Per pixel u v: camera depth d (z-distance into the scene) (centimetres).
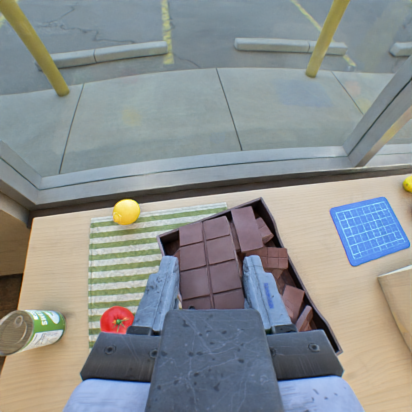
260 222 49.1
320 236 57.0
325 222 58.9
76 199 66.4
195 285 16.4
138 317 10.3
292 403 5.6
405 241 56.6
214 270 17.0
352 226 58.3
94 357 7.1
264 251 48.9
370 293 50.2
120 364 6.9
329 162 76.1
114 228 55.6
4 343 33.7
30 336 34.1
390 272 49.7
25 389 39.0
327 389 5.9
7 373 40.0
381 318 47.4
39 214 66.4
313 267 53.2
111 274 50.4
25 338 34.1
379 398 40.3
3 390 38.9
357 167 75.4
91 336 43.8
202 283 16.4
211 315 6.7
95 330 44.5
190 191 72.2
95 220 56.3
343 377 41.8
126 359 7.1
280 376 6.5
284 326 9.6
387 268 53.2
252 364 5.0
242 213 49.2
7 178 53.1
